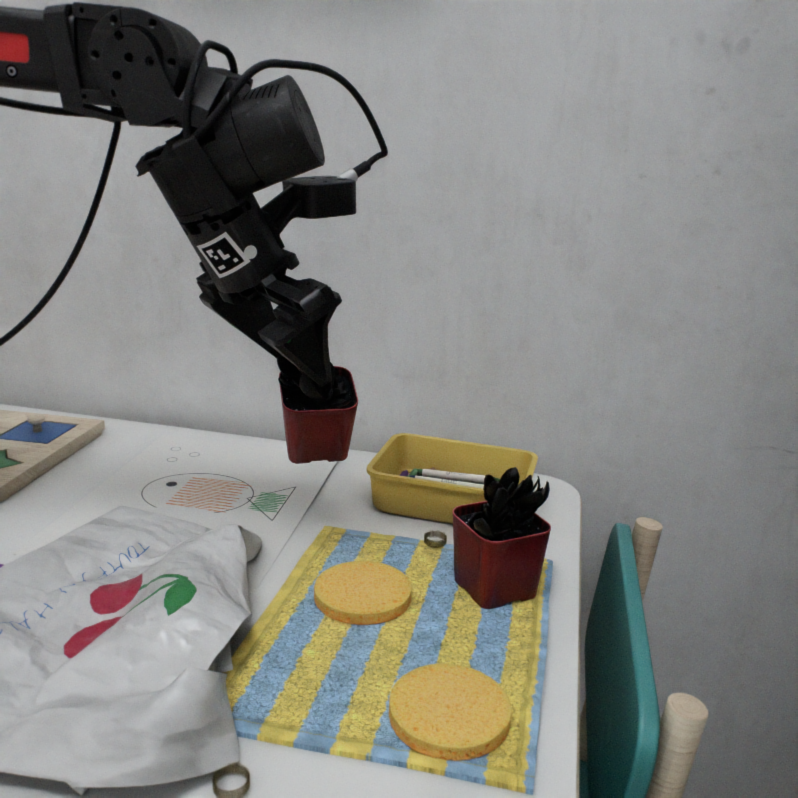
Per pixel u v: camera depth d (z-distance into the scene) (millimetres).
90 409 992
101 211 905
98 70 498
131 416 981
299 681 510
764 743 922
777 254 759
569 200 787
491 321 842
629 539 672
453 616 588
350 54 791
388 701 496
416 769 448
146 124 499
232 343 919
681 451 839
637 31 728
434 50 772
